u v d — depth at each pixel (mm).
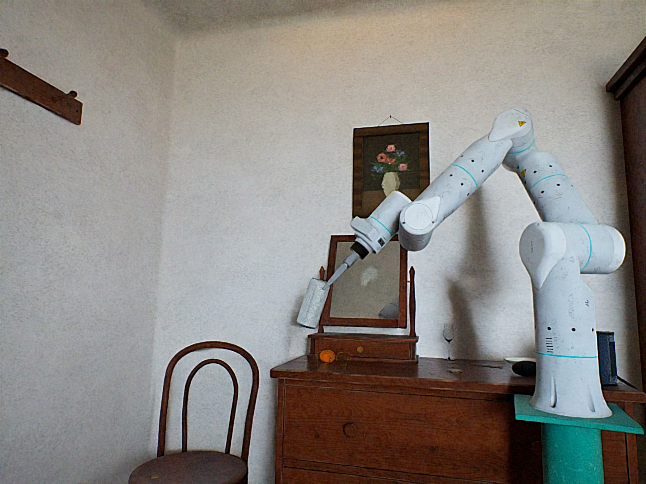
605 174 1596
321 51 1956
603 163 1602
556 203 1056
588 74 1659
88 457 1566
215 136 2033
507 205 1666
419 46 1844
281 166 1926
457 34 1809
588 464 884
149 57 1945
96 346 1611
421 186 1738
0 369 1248
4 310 1262
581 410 885
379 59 1881
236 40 2073
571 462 892
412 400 1210
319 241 1834
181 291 1964
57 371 1440
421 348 1672
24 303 1325
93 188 1607
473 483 1144
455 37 1810
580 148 1629
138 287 1850
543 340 957
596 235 962
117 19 1745
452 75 1790
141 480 1427
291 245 1863
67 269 1485
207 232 1973
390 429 1214
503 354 1597
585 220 1010
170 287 1981
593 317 935
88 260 1578
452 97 1778
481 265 1659
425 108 1800
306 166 1897
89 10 1599
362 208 1794
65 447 1467
